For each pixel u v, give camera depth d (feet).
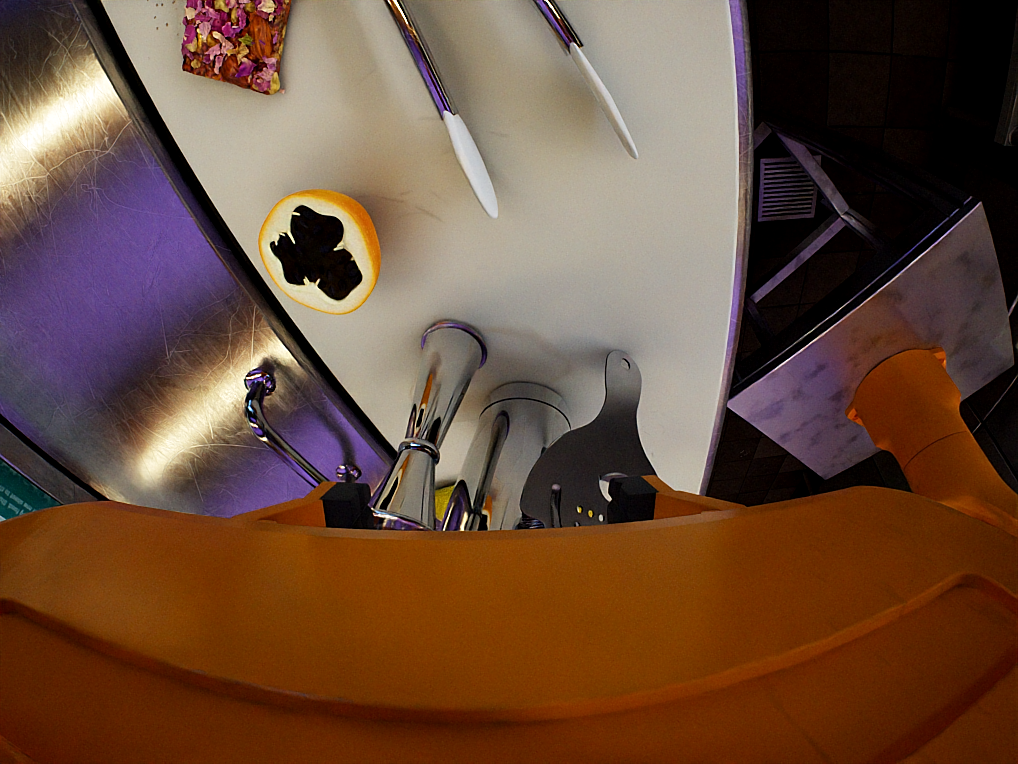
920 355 1.214
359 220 0.490
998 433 1.817
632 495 0.321
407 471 0.538
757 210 3.070
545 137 0.476
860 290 1.184
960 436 0.952
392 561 0.167
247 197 0.573
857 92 2.031
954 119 1.718
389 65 0.413
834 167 2.563
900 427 1.200
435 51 0.398
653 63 0.379
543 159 0.500
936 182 0.909
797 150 2.242
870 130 2.214
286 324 1.092
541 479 0.528
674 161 0.471
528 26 0.367
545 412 0.783
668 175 0.488
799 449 1.865
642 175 0.495
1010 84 1.029
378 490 0.512
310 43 0.386
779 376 1.501
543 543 0.187
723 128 0.421
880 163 1.204
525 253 0.619
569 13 0.349
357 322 0.776
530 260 0.627
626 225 0.557
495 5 0.350
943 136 1.962
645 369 0.774
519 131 0.473
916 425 1.122
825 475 2.036
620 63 0.387
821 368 1.426
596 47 0.376
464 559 0.172
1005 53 1.159
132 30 0.322
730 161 0.453
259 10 0.323
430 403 0.634
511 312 0.713
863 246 3.017
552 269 0.635
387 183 0.548
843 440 1.762
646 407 0.860
